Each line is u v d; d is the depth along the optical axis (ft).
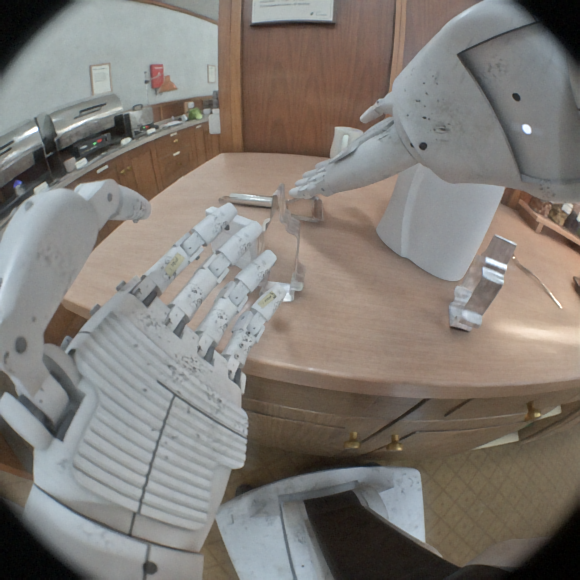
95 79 3.190
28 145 1.713
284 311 0.749
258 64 1.529
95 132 3.248
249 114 1.906
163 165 5.131
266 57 1.472
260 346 0.656
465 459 2.319
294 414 1.175
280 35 1.296
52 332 2.710
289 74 1.578
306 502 1.178
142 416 0.178
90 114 2.785
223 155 2.095
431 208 0.767
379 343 0.671
